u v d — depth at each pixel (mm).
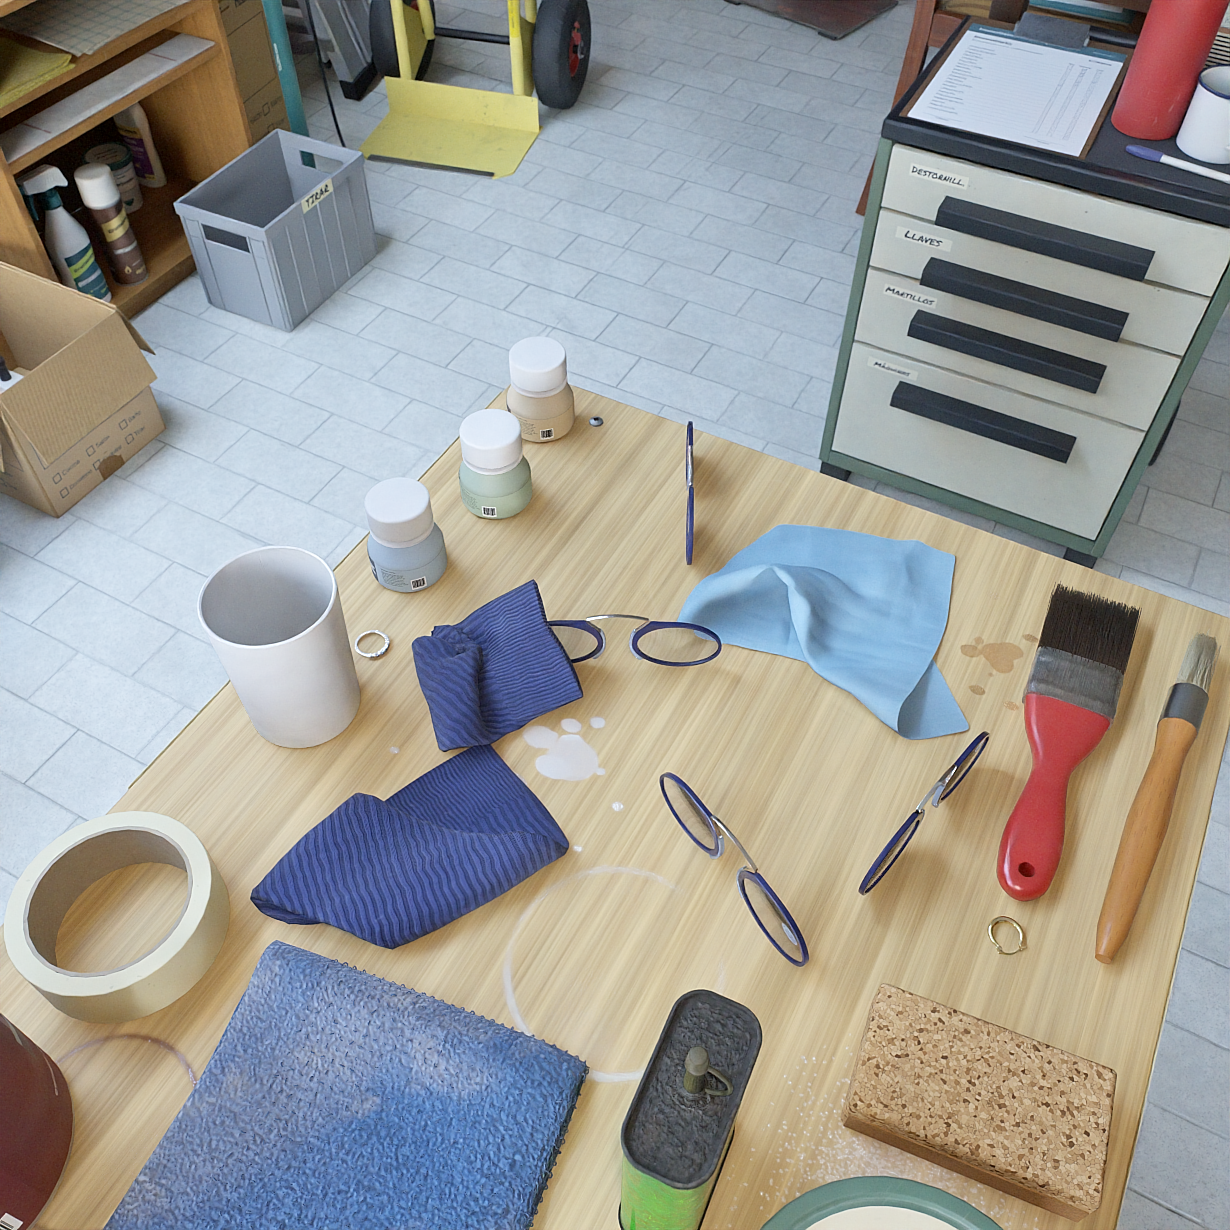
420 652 667
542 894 595
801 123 2651
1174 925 587
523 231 2350
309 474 1880
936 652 700
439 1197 493
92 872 592
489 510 760
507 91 2741
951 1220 413
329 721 641
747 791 636
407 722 664
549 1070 522
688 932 582
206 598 599
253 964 570
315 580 630
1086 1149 490
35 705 1579
